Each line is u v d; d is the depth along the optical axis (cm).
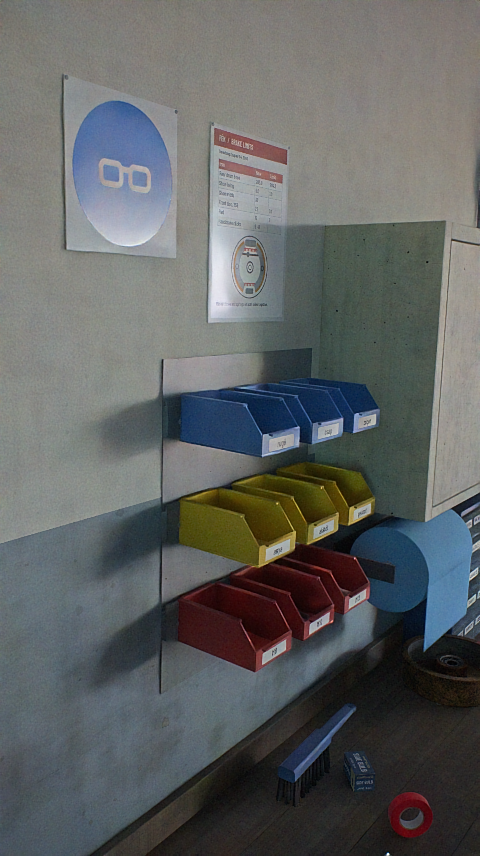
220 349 127.3
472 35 195.4
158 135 108.9
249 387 132.4
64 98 95.0
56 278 97.9
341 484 146.7
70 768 111.1
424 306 138.4
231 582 135.3
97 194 101.2
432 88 180.3
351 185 155.4
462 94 195.0
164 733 128.0
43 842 108.5
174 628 124.6
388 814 131.2
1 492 95.1
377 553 164.4
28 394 96.6
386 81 161.8
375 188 163.8
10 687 100.2
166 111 109.7
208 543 118.8
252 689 148.9
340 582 149.6
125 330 109.0
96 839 117.6
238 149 124.0
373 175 162.4
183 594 126.2
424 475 142.6
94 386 105.5
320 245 148.7
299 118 137.4
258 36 125.0
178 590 125.8
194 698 133.7
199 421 116.7
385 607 164.9
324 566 151.4
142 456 115.1
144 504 116.8
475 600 214.0
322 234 148.7
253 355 134.6
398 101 167.3
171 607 123.3
